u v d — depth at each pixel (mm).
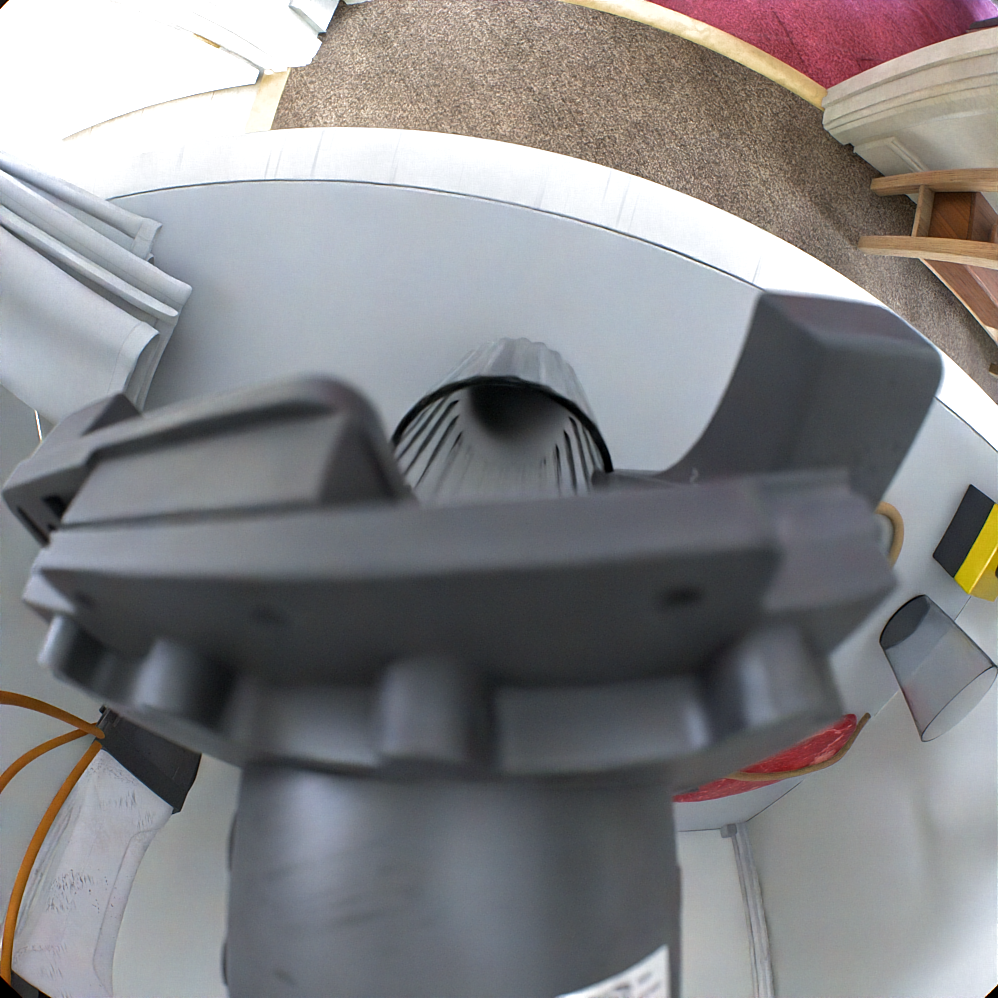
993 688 183
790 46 454
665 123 628
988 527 175
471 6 514
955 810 159
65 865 78
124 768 166
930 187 411
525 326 194
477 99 638
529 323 193
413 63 594
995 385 726
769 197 669
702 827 455
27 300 111
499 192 168
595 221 171
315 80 605
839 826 296
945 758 206
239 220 173
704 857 420
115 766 160
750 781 354
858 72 431
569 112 641
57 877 67
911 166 447
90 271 133
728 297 178
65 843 93
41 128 377
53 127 417
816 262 164
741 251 169
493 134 676
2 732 169
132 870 117
